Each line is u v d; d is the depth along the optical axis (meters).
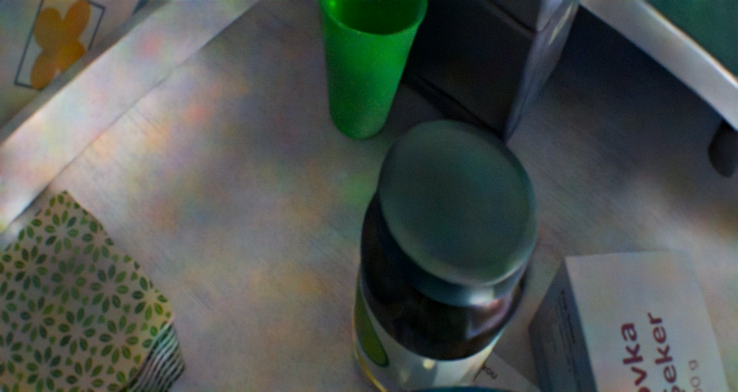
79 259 0.333
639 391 0.319
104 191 0.437
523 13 0.418
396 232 0.277
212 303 0.402
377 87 0.450
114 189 0.440
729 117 0.484
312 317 0.407
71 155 0.443
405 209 0.285
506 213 0.292
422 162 0.302
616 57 0.613
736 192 0.531
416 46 0.500
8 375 0.284
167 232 0.426
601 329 0.340
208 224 0.435
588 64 0.597
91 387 0.292
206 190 0.451
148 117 0.482
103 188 0.439
